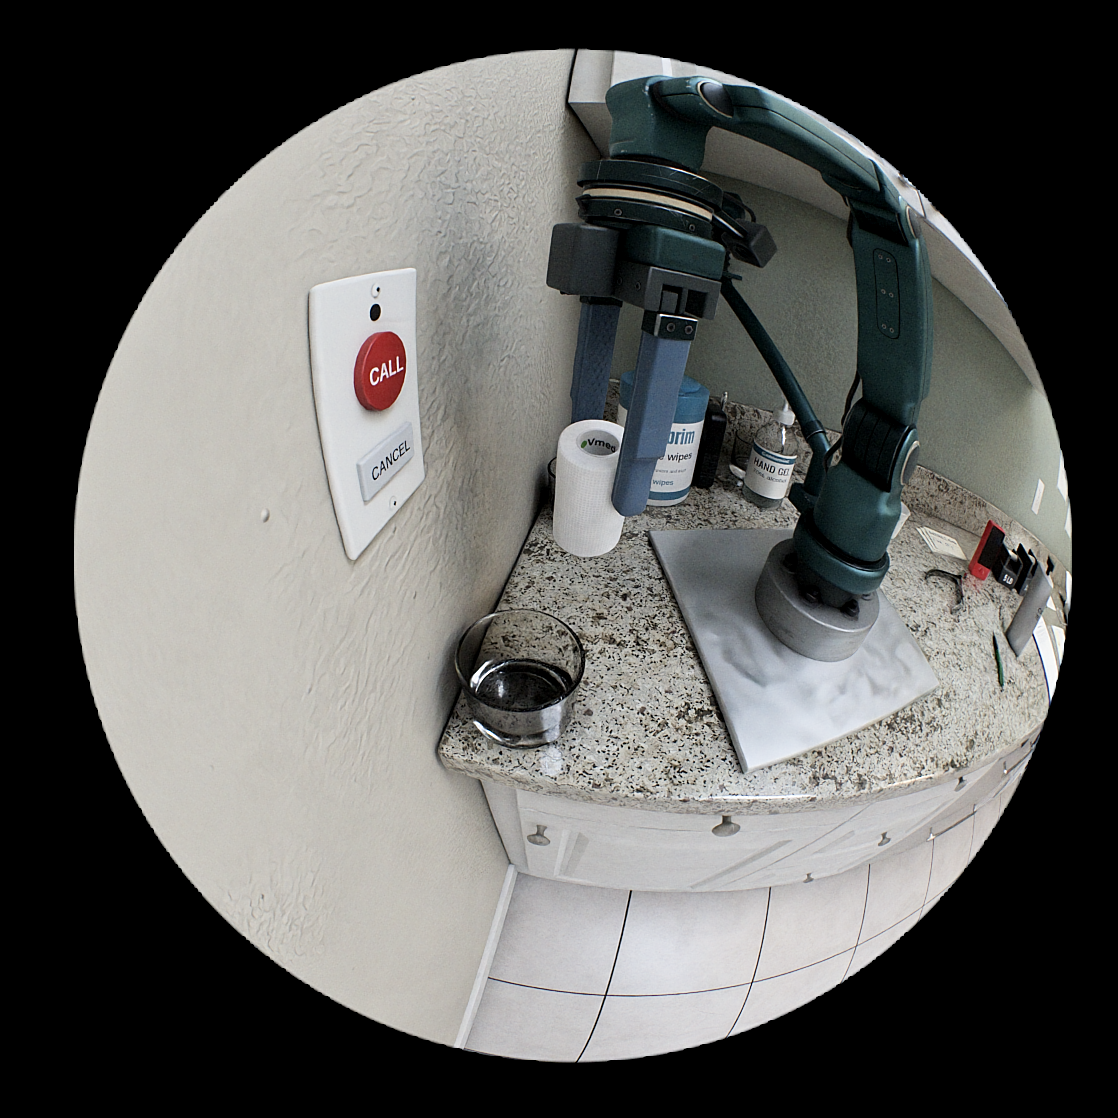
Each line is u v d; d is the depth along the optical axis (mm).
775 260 521
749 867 548
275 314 88
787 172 305
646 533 529
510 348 328
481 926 546
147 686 55
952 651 376
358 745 186
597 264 150
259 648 113
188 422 67
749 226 168
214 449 81
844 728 300
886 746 287
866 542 310
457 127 117
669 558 476
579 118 273
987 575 530
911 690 324
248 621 107
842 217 396
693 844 465
